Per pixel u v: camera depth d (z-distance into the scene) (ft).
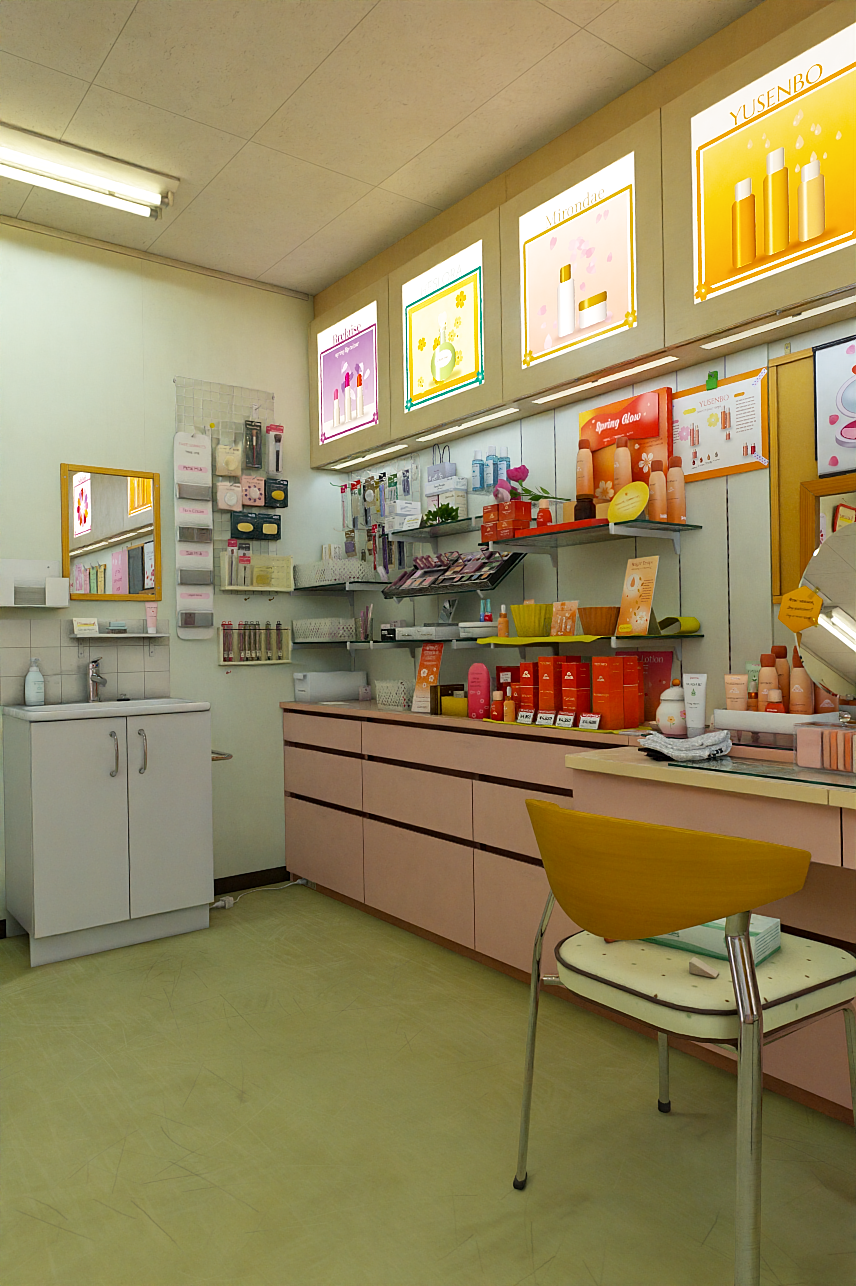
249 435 11.452
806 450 7.065
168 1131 5.853
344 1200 5.098
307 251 10.903
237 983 8.383
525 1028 7.308
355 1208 5.024
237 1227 4.878
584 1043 7.020
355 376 11.312
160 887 9.545
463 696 9.328
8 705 9.851
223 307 11.493
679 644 8.022
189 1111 6.099
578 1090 6.292
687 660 8.003
